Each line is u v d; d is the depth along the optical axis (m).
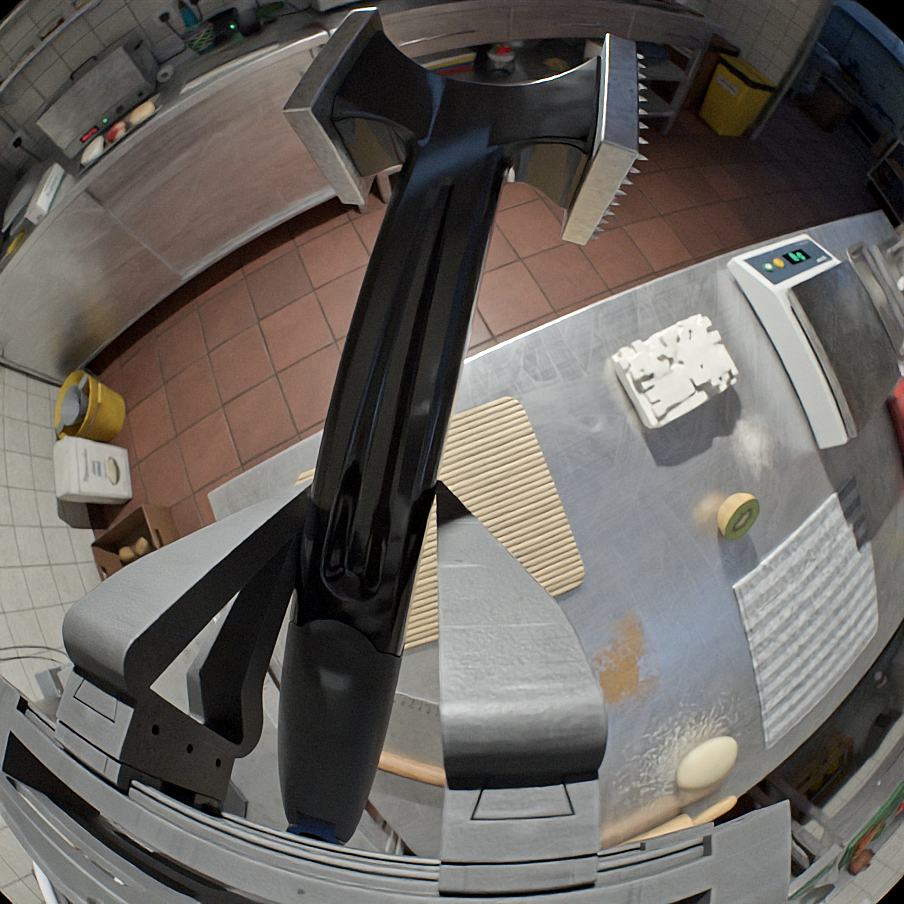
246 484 0.454
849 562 0.392
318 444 0.456
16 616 0.696
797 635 0.387
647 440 0.438
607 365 0.452
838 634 0.377
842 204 1.449
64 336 1.097
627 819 0.370
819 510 0.408
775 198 1.452
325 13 0.632
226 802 0.375
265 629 0.086
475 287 0.093
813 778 0.781
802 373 0.401
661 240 1.427
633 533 0.426
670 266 1.413
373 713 0.099
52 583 0.943
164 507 1.345
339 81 0.075
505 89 0.085
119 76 0.470
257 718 0.079
